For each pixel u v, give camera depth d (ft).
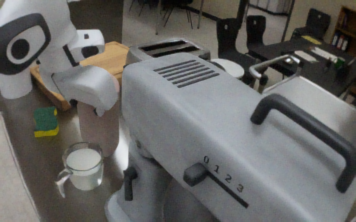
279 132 0.856
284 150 0.786
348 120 3.419
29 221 4.346
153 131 1.042
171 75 1.051
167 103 0.928
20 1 1.069
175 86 0.986
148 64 1.124
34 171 1.873
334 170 0.740
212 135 0.812
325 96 3.947
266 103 0.808
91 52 1.493
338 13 10.708
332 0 10.697
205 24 16.140
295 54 6.594
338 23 10.134
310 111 3.472
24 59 1.142
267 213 0.693
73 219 1.602
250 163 0.732
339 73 5.685
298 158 0.765
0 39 1.009
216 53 12.209
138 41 12.331
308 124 0.709
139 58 2.316
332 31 11.326
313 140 0.849
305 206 0.622
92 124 1.960
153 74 1.042
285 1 22.092
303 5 12.085
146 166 1.307
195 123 0.852
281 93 3.789
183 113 0.885
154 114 0.996
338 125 3.267
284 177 0.694
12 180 5.046
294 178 0.695
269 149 0.780
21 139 2.131
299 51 6.869
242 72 6.233
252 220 0.750
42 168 1.914
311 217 0.600
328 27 11.427
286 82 4.138
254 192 0.711
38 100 2.641
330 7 10.932
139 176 1.388
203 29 15.161
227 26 8.002
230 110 0.913
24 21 1.081
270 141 0.812
